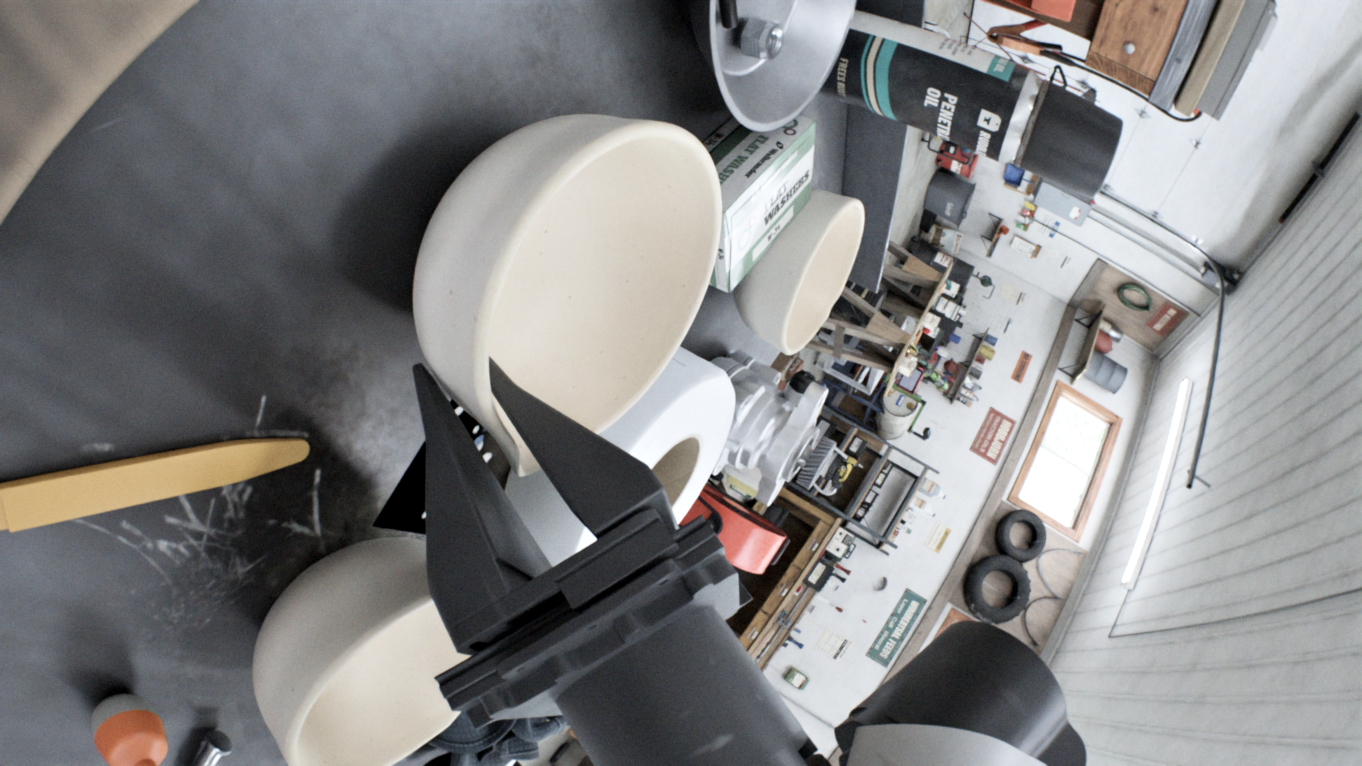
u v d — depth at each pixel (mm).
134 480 121
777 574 5612
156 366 120
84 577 115
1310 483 1987
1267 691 1590
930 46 278
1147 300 5069
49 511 97
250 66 105
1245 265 3711
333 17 115
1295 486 2140
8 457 85
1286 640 1645
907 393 4491
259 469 161
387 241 170
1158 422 4920
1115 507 5064
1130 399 5516
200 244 117
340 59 124
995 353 6140
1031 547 5113
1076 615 4675
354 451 201
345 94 131
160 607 145
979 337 6260
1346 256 2056
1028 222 5648
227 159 113
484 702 125
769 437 422
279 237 137
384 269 175
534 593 129
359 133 142
